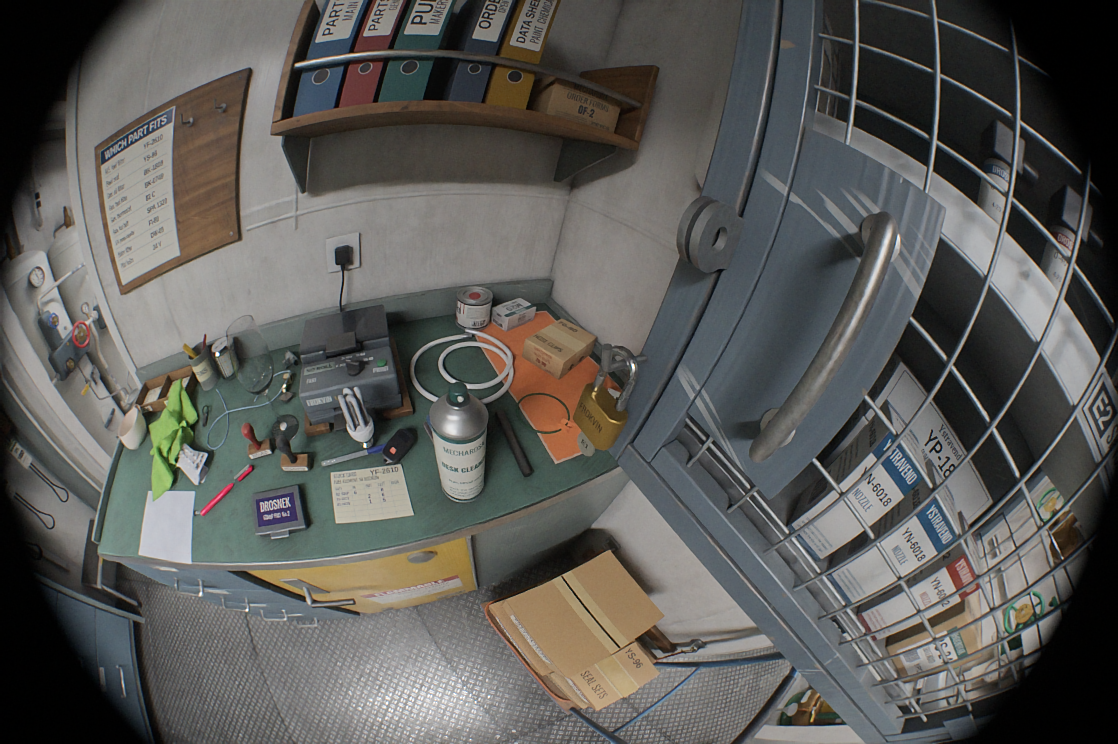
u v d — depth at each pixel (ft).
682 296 0.578
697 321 0.576
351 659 1.414
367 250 1.816
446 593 2.444
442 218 2.009
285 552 0.696
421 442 1.501
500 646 2.379
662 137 1.519
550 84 1.111
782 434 0.314
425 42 0.607
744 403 0.503
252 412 1.162
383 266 1.974
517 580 3.296
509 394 1.940
